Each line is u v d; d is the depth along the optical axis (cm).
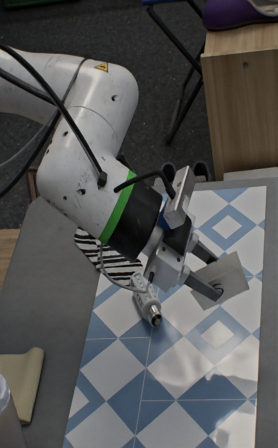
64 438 139.3
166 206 131.2
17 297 164.9
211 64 231.5
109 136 136.5
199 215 170.0
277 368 140.5
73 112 136.7
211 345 146.5
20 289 166.2
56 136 135.6
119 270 163.5
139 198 134.2
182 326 150.8
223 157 246.0
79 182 132.1
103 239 135.8
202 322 150.5
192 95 305.8
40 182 133.6
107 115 136.9
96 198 132.5
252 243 161.5
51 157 133.0
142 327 152.6
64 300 161.7
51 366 150.9
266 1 244.8
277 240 161.0
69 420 141.7
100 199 132.6
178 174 135.3
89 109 136.5
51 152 133.7
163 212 134.2
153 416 138.7
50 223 178.2
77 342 153.6
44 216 180.2
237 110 237.4
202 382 141.4
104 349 150.8
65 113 131.2
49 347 154.2
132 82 141.7
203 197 173.5
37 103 143.6
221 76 232.8
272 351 143.2
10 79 140.8
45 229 177.2
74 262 168.4
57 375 149.2
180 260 134.9
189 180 134.2
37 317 160.0
